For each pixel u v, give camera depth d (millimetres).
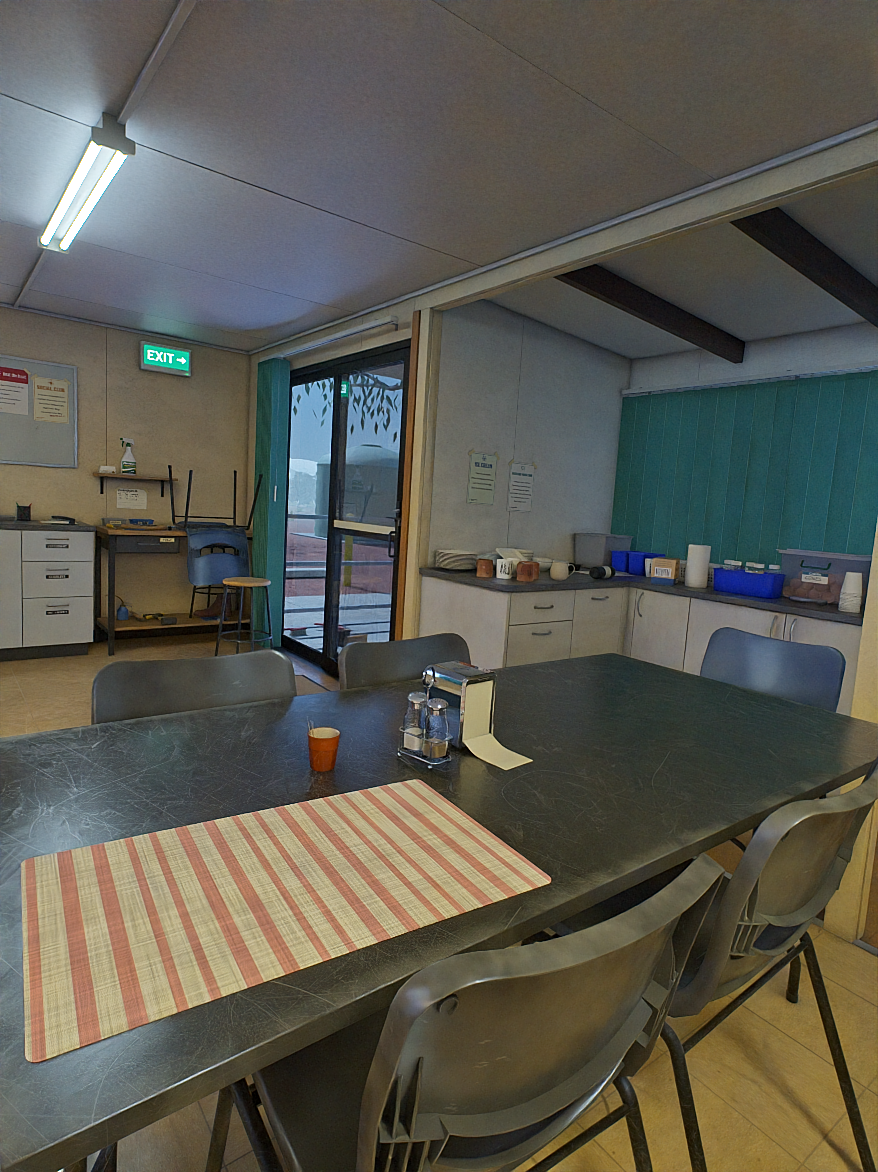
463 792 1097
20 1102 514
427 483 3676
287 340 4885
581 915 1254
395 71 1781
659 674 1996
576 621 3511
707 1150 1307
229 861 850
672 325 3526
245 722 1362
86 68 1864
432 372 3601
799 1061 1535
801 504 3658
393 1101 613
